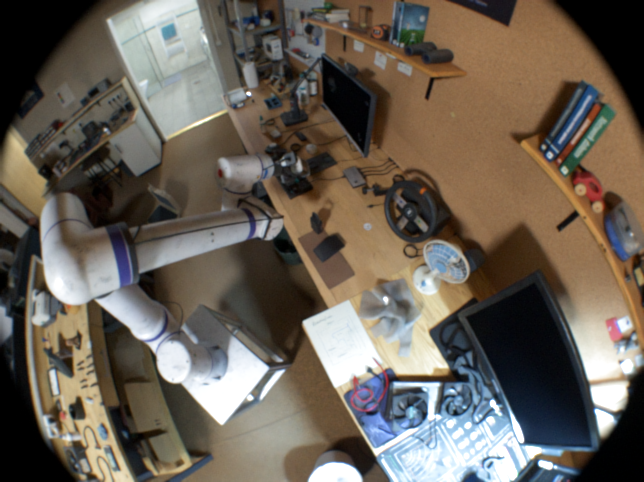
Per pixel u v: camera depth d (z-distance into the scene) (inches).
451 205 41.58
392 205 46.24
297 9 45.94
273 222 28.62
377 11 29.04
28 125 39.85
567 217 19.91
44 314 27.03
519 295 18.89
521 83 17.68
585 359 19.77
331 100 43.27
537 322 17.07
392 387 30.67
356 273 40.15
